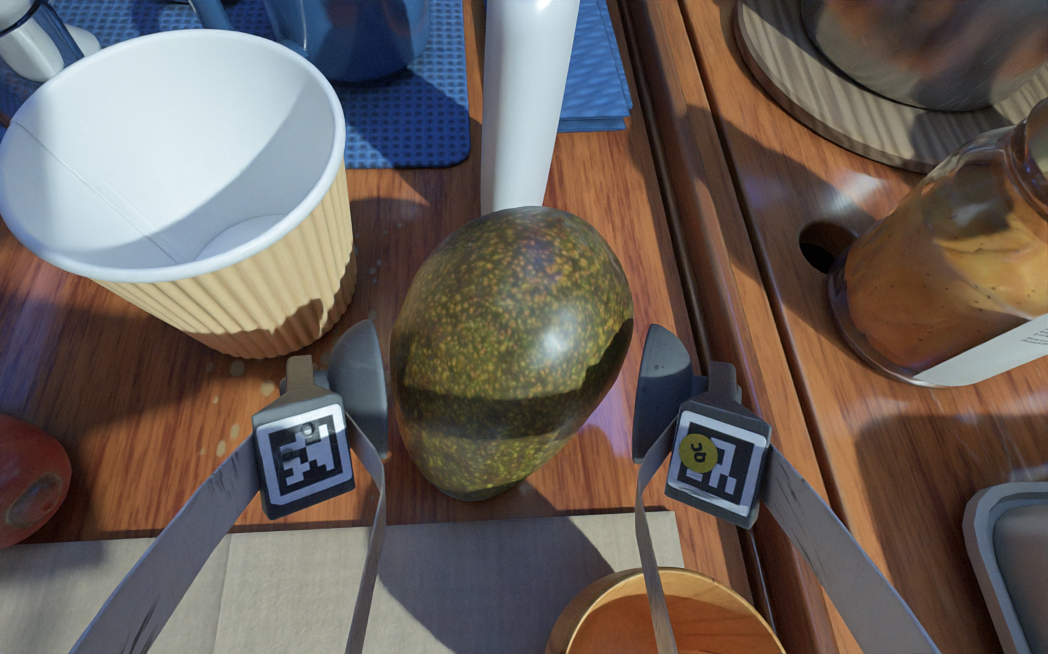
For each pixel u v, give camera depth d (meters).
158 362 0.203
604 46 0.281
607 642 0.160
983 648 0.177
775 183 0.261
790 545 0.170
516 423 0.144
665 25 0.309
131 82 0.167
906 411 0.213
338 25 0.232
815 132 0.278
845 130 0.267
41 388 0.196
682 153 0.243
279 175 0.210
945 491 0.200
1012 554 0.178
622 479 0.194
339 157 0.147
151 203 0.191
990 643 0.178
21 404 0.193
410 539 0.178
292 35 0.242
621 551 0.180
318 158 0.192
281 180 0.212
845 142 0.270
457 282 0.144
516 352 0.138
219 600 0.167
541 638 0.168
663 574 0.124
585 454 0.197
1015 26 0.233
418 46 0.264
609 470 0.195
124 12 0.283
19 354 0.201
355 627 0.069
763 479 0.112
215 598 0.167
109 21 0.279
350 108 0.262
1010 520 0.184
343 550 0.175
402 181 0.248
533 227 0.146
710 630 0.139
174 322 0.164
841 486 0.198
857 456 0.203
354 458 0.192
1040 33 0.236
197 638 0.162
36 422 0.191
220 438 0.192
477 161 0.256
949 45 0.246
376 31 0.239
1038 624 0.169
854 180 0.265
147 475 0.185
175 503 0.182
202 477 0.186
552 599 0.173
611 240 0.240
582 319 0.141
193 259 0.215
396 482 0.189
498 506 0.188
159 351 0.205
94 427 0.191
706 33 0.308
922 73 0.259
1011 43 0.240
